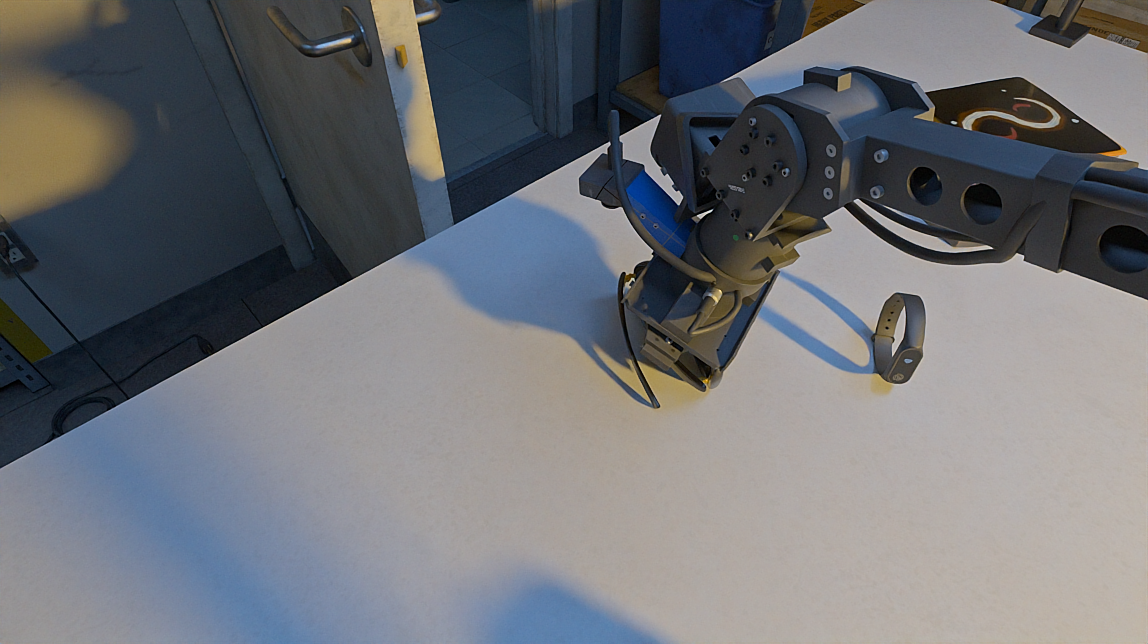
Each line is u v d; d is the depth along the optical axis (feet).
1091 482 1.642
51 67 4.103
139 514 1.583
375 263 4.121
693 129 1.353
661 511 1.590
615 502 1.605
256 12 3.585
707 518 1.579
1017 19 3.280
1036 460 1.682
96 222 4.793
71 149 4.426
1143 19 8.197
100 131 4.480
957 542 1.542
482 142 7.540
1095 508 1.597
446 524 1.568
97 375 5.394
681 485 1.635
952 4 3.389
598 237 2.228
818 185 1.088
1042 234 0.826
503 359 1.890
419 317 1.993
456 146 7.488
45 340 5.030
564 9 6.528
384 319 1.988
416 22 2.282
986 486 1.635
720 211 1.398
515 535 1.551
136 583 1.477
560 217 2.295
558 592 1.466
